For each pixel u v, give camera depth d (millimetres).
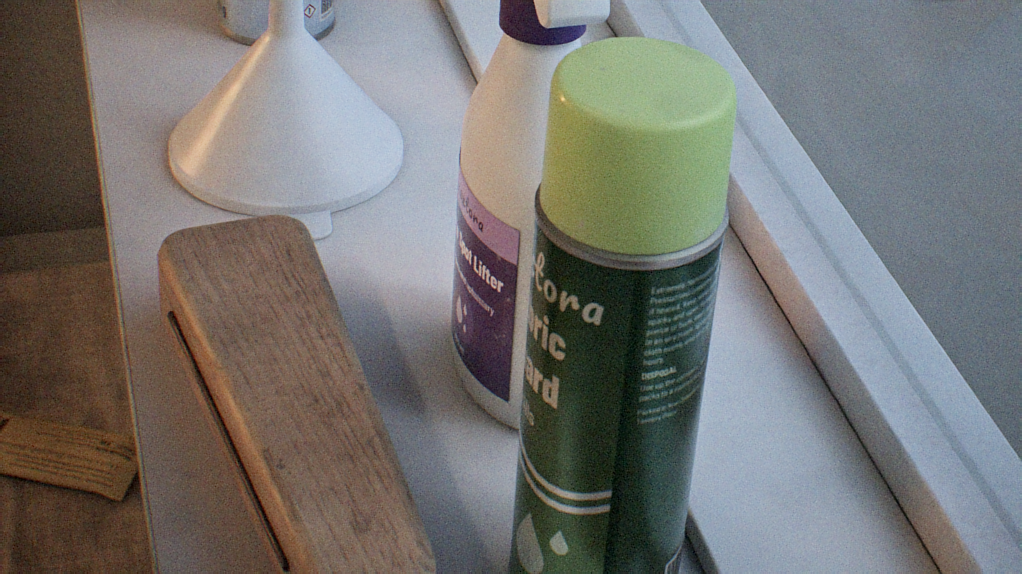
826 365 830
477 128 760
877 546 745
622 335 630
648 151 596
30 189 1796
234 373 753
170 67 1031
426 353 841
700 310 641
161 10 1084
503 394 792
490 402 800
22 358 1576
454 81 1046
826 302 842
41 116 1760
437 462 781
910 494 758
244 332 775
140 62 1033
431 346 846
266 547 720
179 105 999
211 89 1015
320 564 669
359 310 863
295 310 791
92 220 1834
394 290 878
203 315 783
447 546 740
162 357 822
